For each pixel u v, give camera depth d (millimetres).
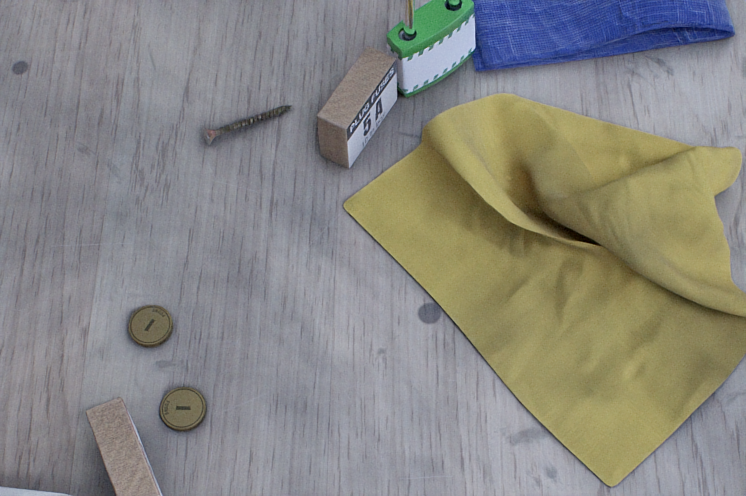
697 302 638
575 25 730
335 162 695
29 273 665
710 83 723
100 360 645
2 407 633
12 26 735
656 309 657
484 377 644
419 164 694
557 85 720
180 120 707
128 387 639
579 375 644
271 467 622
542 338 650
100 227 677
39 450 624
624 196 633
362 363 646
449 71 717
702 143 705
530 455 627
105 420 592
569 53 724
